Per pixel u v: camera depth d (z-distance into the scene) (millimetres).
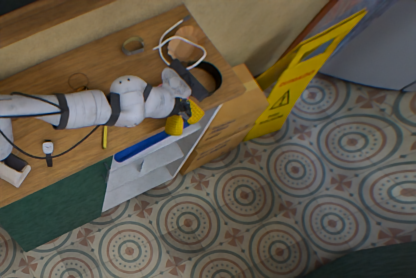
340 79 2084
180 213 1944
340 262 1704
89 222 1959
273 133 2029
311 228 1888
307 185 1945
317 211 1908
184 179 1989
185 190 1974
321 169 1964
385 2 2055
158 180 1870
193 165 1894
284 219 1907
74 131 1093
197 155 1742
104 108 658
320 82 2089
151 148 1381
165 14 1182
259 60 1876
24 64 1134
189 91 755
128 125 707
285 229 1894
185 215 1940
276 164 1984
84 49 1162
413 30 1861
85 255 1916
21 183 1062
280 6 1520
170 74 764
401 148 1966
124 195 1860
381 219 1881
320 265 1840
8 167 1002
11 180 1030
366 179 1937
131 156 1359
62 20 943
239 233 1902
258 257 1867
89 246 1926
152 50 1149
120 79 669
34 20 934
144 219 1946
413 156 1952
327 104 2054
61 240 1943
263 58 1876
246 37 1594
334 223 1888
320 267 1821
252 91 1565
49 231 1657
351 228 1877
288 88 1700
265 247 1877
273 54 1891
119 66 1140
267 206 1929
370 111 2027
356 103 2043
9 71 1133
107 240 1929
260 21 1534
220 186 1969
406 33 1871
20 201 1149
